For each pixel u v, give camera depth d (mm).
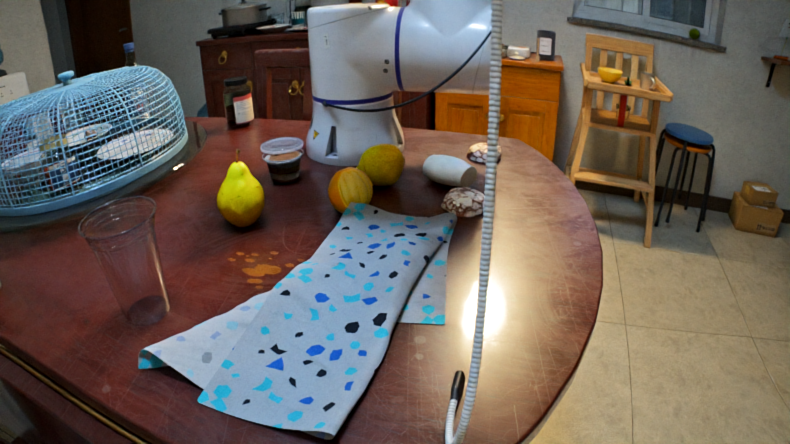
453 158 755
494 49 242
